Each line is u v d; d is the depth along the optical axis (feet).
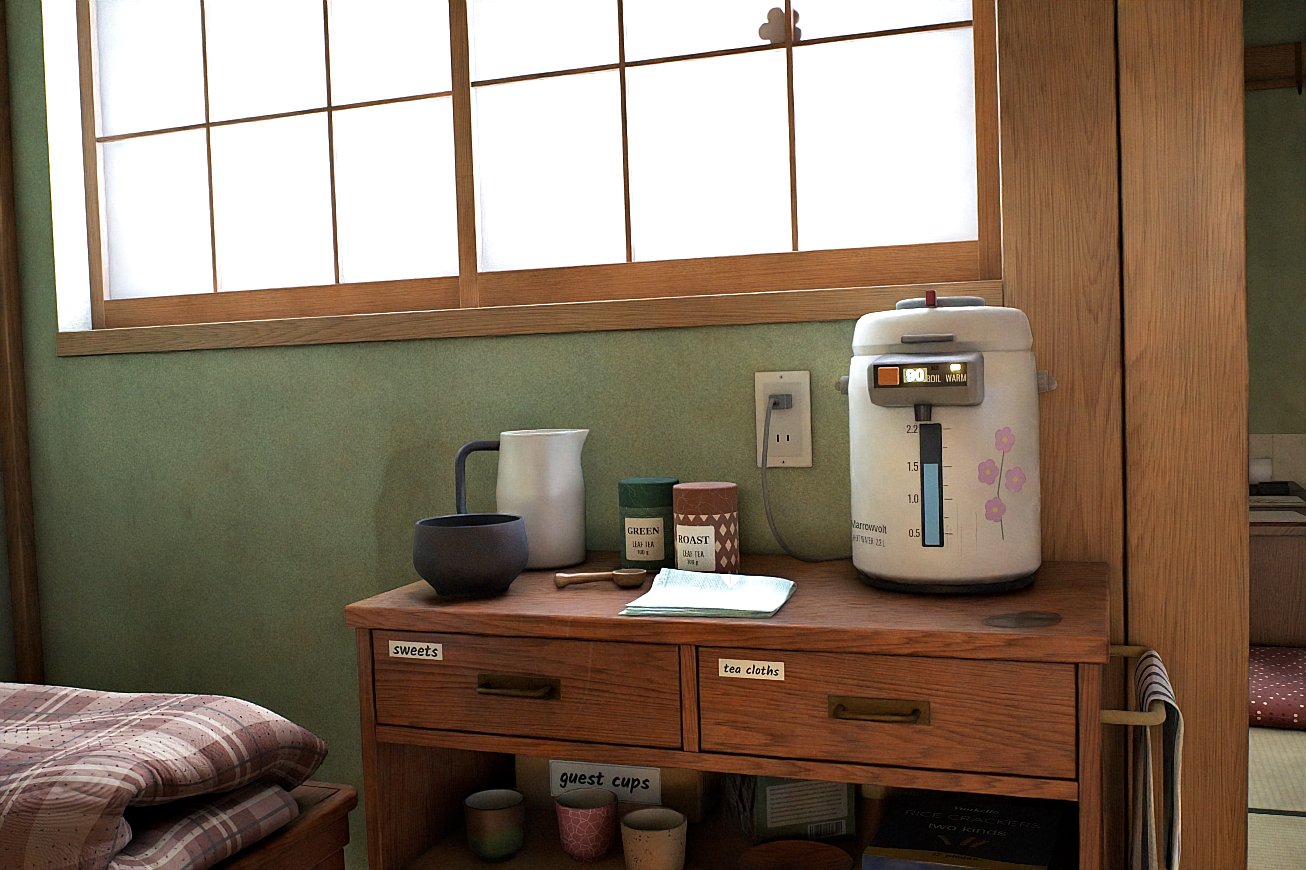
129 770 3.783
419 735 4.459
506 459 5.169
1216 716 4.736
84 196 6.870
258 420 6.260
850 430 4.554
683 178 5.562
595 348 5.585
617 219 5.686
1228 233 4.609
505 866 4.656
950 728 3.788
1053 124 4.801
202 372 6.364
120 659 6.692
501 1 5.816
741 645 3.972
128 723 4.201
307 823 4.519
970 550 4.234
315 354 6.113
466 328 5.775
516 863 4.681
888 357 4.177
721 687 4.041
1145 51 4.666
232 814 4.180
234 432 6.318
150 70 6.702
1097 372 4.807
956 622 3.860
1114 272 4.760
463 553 4.497
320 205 6.374
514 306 5.684
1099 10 4.713
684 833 4.445
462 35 5.840
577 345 5.615
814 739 3.942
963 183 5.137
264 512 6.285
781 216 5.417
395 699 4.484
